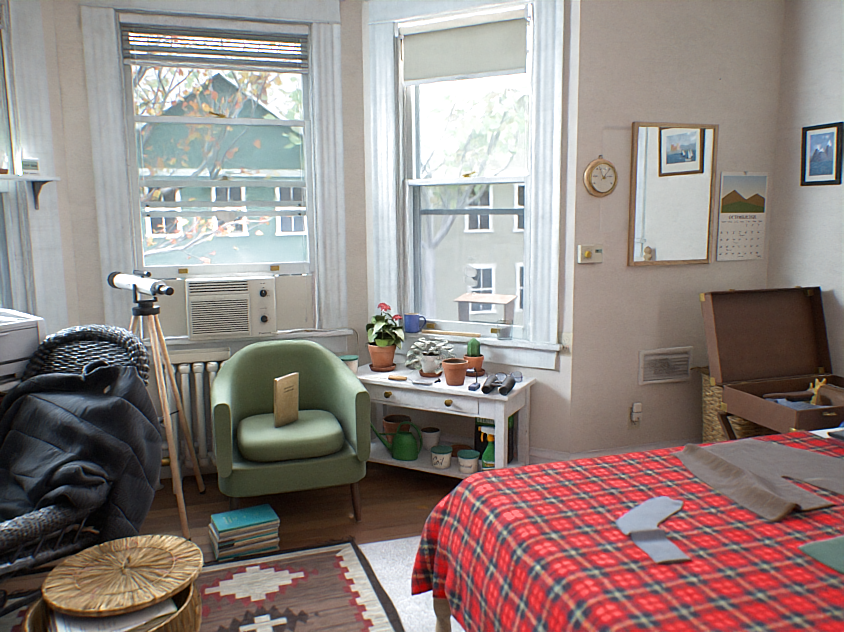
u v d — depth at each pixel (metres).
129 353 2.534
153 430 2.467
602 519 1.698
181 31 3.263
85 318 3.323
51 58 3.112
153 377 3.453
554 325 3.225
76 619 1.850
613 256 3.217
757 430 3.149
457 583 1.860
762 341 3.063
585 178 3.098
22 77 2.985
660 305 3.331
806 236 3.248
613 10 3.044
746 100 3.312
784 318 3.113
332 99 3.502
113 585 1.937
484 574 1.707
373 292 3.697
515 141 3.314
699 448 2.123
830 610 1.306
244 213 3.516
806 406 2.765
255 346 3.219
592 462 2.083
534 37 3.090
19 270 3.075
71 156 3.208
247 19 3.349
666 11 3.121
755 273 3.471
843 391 2.728
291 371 3.272
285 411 3.057
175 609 1.907
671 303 3.348
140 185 3.355
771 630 1.245
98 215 3.258
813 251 3.214
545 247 3.199
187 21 3.252
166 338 3.459
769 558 1.502
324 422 3.054
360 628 2.220
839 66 3.032
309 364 3.286
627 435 3.380
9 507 2.230
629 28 3.079
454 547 1.902
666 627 1.256
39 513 2.100
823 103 3.121
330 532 2.911
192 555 2.101
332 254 3.615
